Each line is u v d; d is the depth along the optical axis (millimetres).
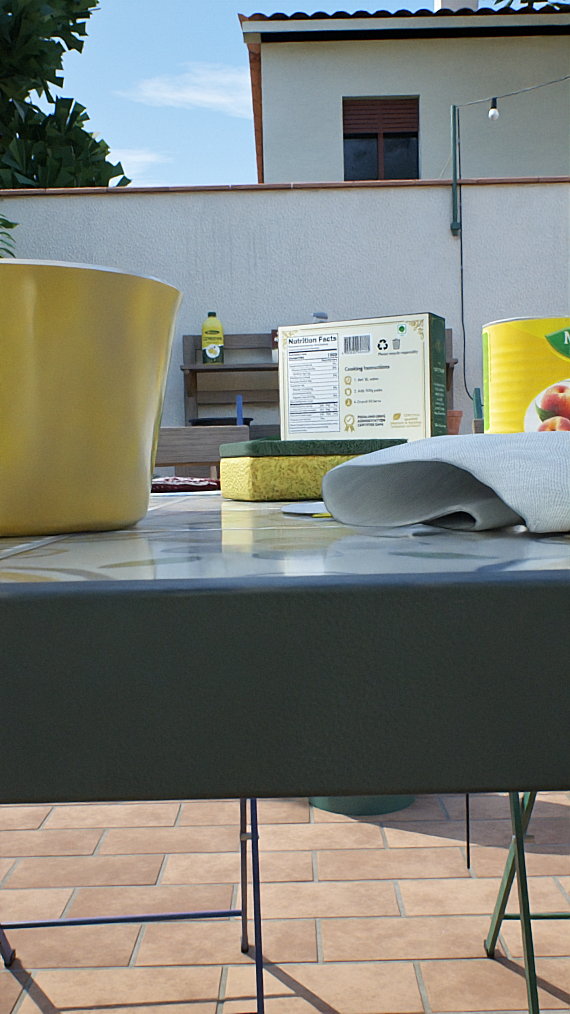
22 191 4694
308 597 154
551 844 1927
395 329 740
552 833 1979
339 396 763
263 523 324
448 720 154
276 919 1636
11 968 1494
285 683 154
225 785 155
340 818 2089
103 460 289
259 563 191
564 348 557
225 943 1553
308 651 154
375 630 154
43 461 278
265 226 4727
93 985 1437
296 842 1963
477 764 155
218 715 154
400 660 154
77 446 282
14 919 1655
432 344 731
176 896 1728
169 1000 1391
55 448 279
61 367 275
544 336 558
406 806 2146
